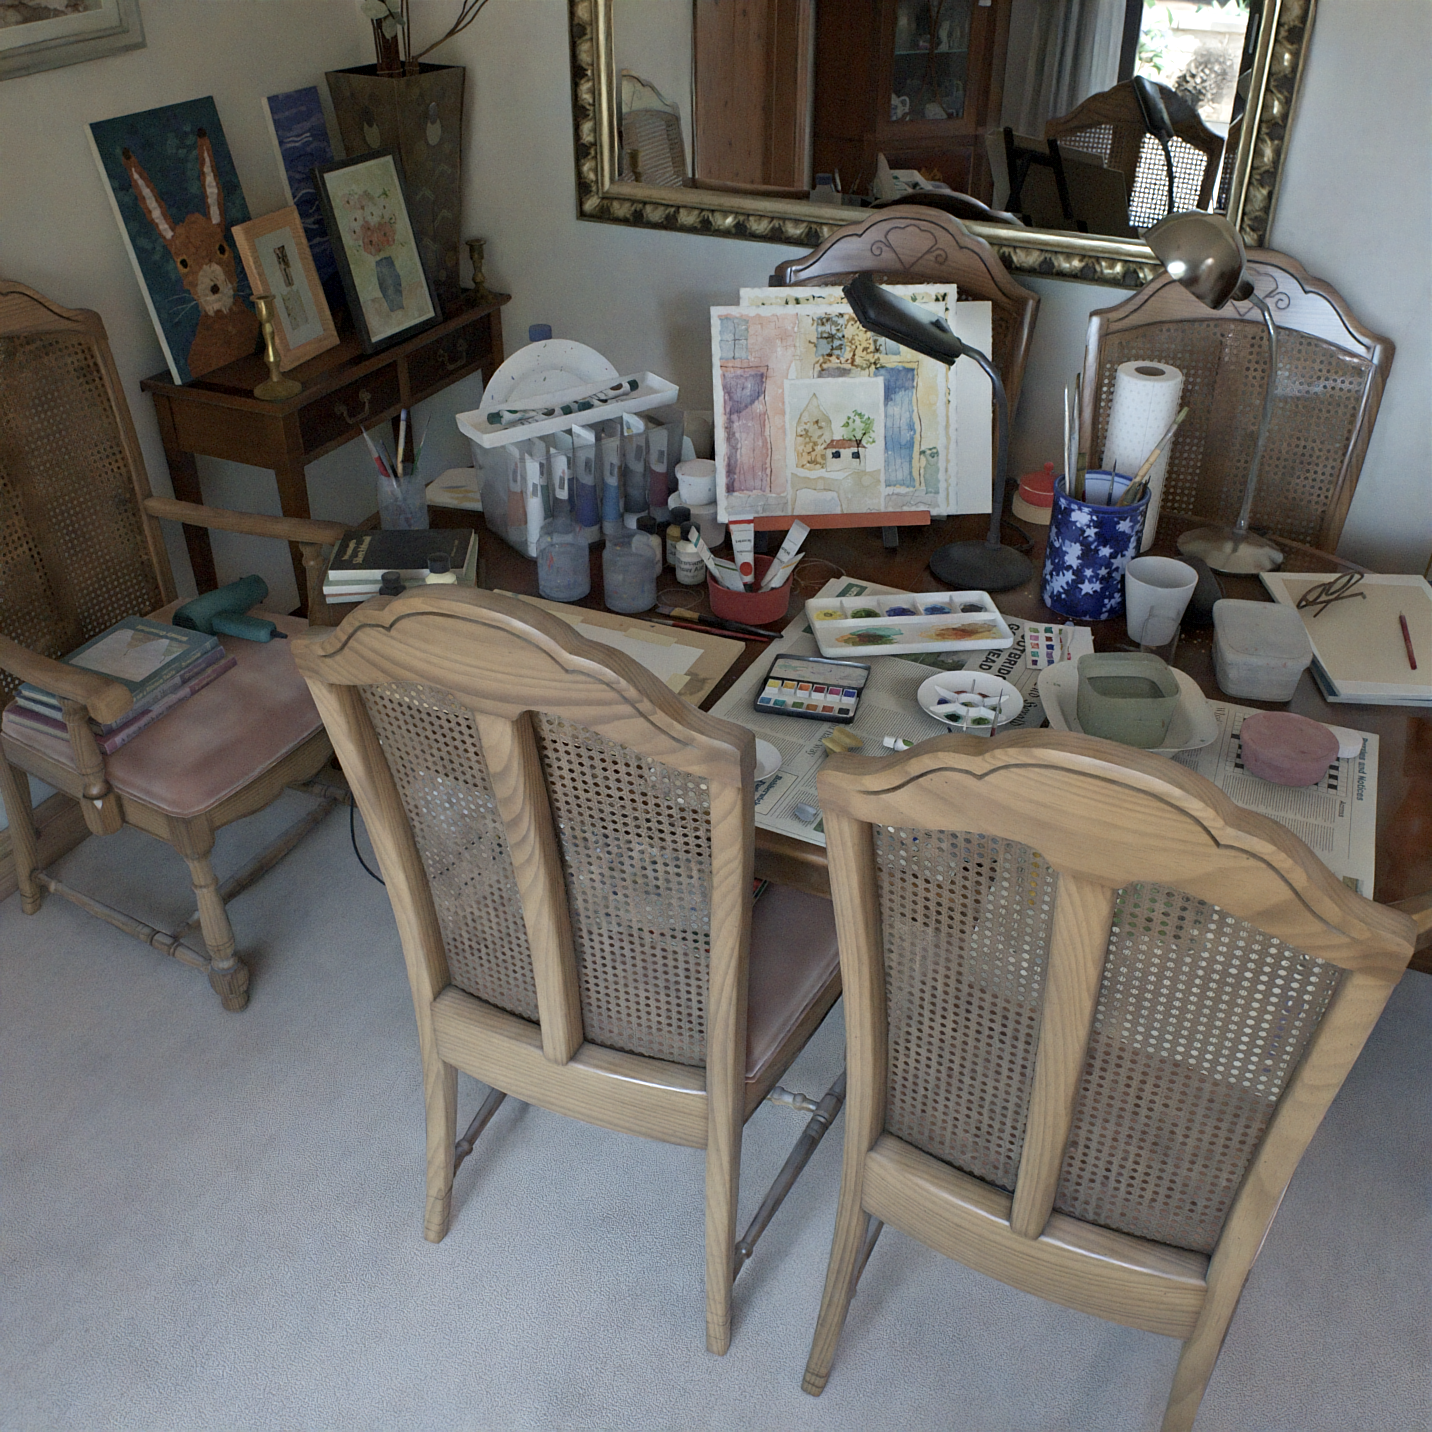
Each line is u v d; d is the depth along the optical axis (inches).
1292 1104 47.15
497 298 115.64
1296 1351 70.28
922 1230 60.06
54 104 88.43
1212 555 80.70
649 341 115.59
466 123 112.69
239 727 85.00
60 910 98.58
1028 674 70.68
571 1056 64.36
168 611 97.32
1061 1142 52.98
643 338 115.69
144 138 94.48
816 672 70.38
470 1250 75.42
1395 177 86.61
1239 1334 71.15
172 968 93.73
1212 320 89.77
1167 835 40.73
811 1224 76.99
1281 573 78.99
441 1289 73.36
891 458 81.17
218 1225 76.54
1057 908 45.17
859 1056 57.07
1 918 97.78
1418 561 97.77
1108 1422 67.19
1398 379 92.45
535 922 59.36
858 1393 68.55
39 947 95.31
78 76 89.55
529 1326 71.58
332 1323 71.57
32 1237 75.62
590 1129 82.55
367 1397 68.15
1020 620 75.35
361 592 77.06
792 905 71.35
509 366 81.53
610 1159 80.70
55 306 89.08
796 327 79.25
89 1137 81.55
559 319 118.22
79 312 90.49
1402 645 72.14
